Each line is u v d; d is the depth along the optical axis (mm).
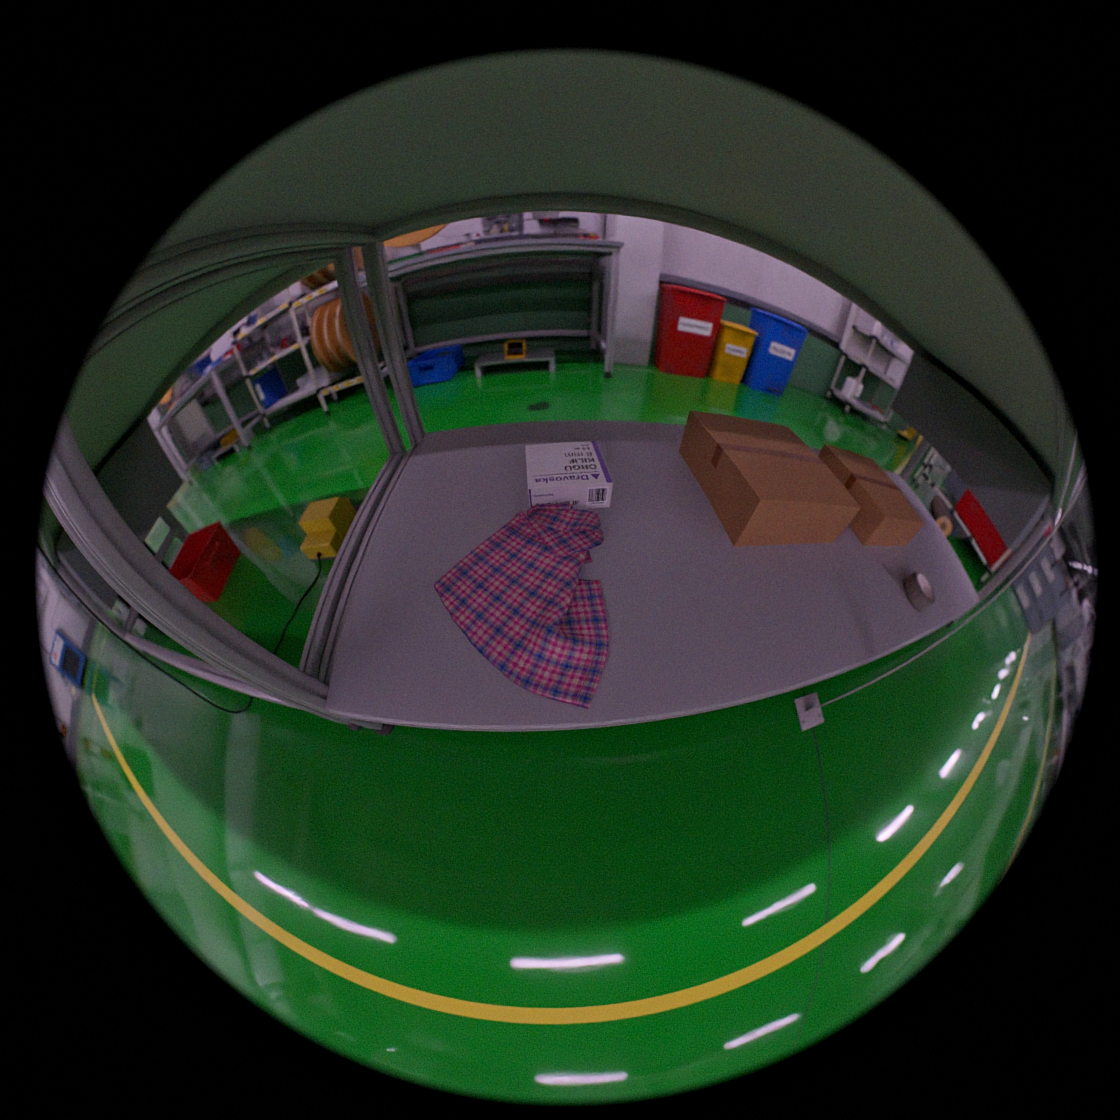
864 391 1925
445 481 623
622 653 405
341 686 359
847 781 406
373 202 143
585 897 342
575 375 1606
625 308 1466
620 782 479
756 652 399
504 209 286
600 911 321
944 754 329
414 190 152
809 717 515
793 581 475
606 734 535
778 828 383
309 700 307
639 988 184
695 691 371
